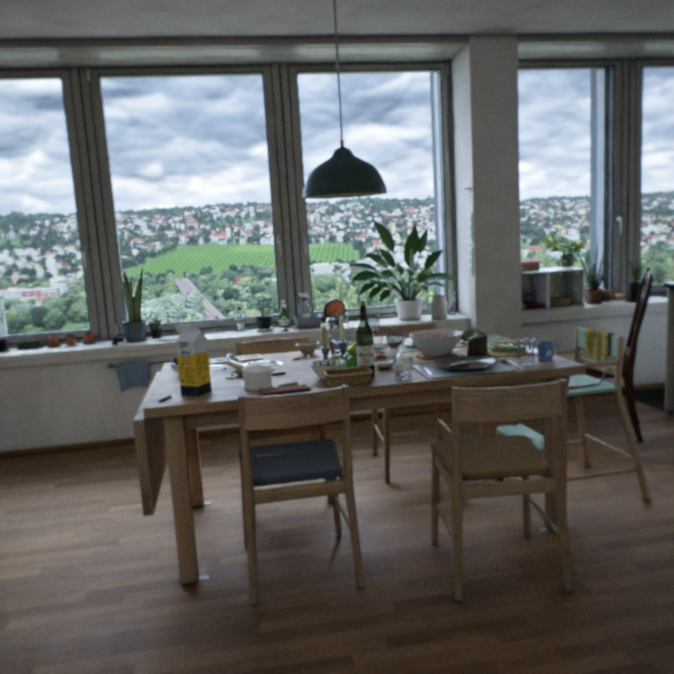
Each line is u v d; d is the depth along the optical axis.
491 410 2.249
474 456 2.530
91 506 3.442
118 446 4.447
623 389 5.069
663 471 3.461
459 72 4.597
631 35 4.503
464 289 4.861
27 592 2.611
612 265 4.994
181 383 2.593
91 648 2.222
